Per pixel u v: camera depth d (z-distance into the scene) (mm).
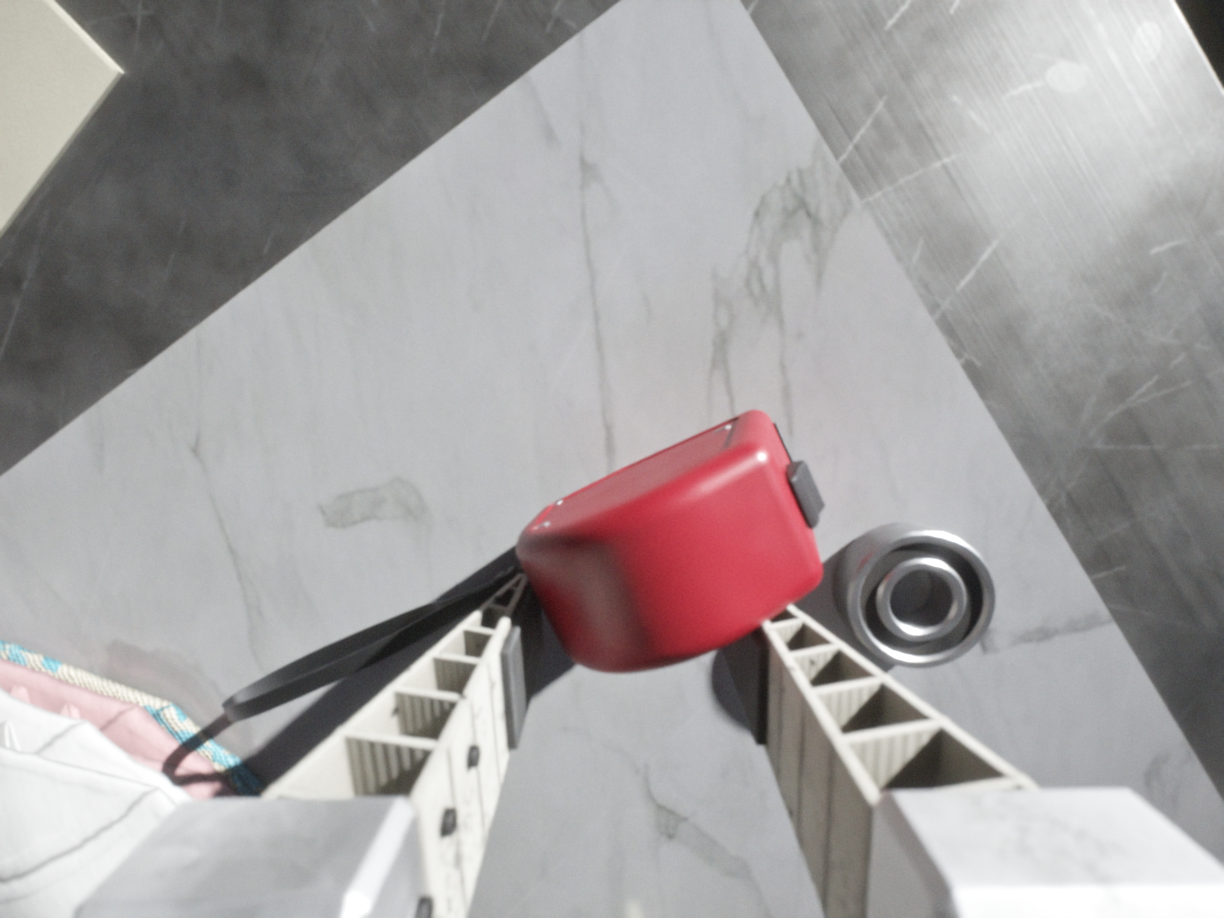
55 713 151
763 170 136
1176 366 135
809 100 135
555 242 142
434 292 147
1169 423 137
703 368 143
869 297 137
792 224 137
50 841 141
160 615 164
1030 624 143
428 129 144
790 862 156
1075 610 142
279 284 150
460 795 64
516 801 162
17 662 167
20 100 151
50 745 147
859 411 141
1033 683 145
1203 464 137
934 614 138
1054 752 147
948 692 147
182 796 155
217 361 154
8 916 140
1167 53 128
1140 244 133
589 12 137
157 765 156
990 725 147
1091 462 139
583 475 149
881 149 135
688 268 140
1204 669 143
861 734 60
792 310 139
